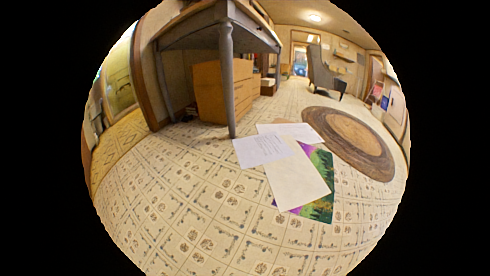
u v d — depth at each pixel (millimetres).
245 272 165
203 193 370
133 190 326
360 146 546
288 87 2032
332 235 213
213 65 517
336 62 2456
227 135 661
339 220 247
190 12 214
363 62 1729
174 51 604
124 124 982
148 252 142
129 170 412
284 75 3237
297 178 414
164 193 351
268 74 1684
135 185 350
